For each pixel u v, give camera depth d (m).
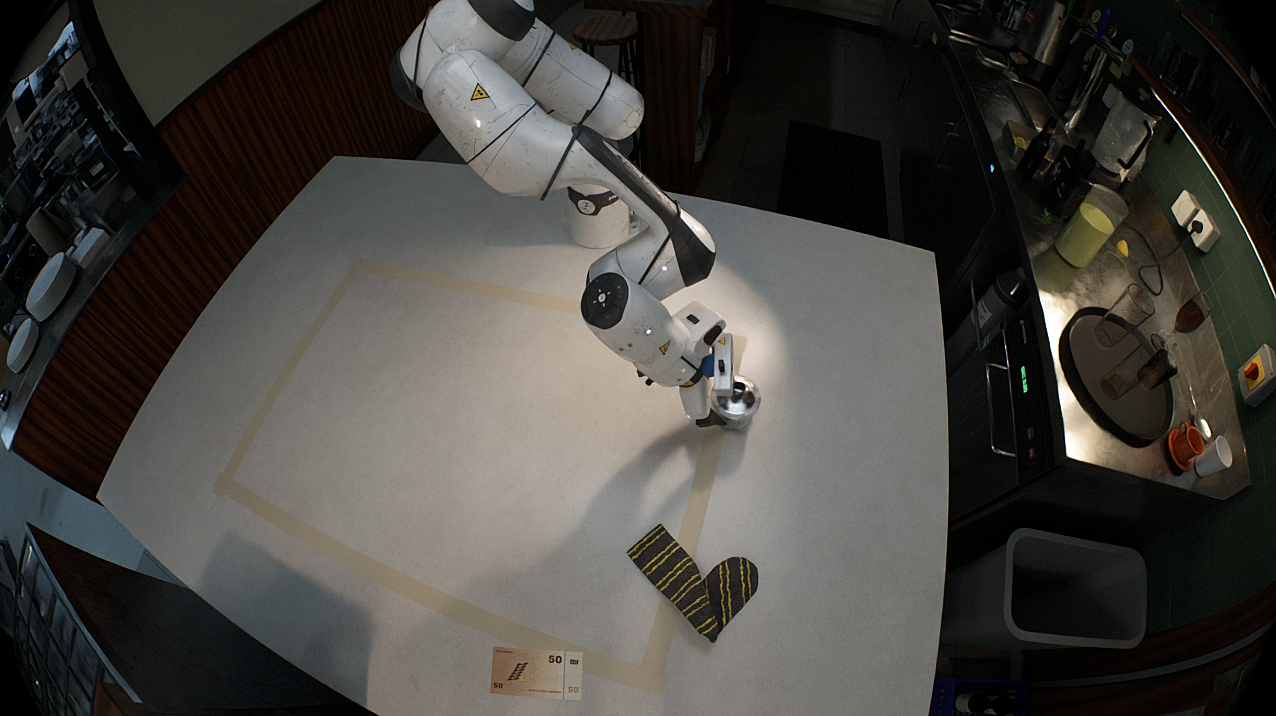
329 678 0.622
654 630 0.674
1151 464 0.724
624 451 0.826
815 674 0.628
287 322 0.998
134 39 0.954
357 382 0.909
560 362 0.921
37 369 0.937
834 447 0.817
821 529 0.744
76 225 1.264
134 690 0.515
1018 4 2.024
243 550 0.725
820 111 2.940
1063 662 1.074
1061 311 0.935
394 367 0.925
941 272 1.641
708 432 0.840
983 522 1.097
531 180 0.540
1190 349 0.869
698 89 1.730
